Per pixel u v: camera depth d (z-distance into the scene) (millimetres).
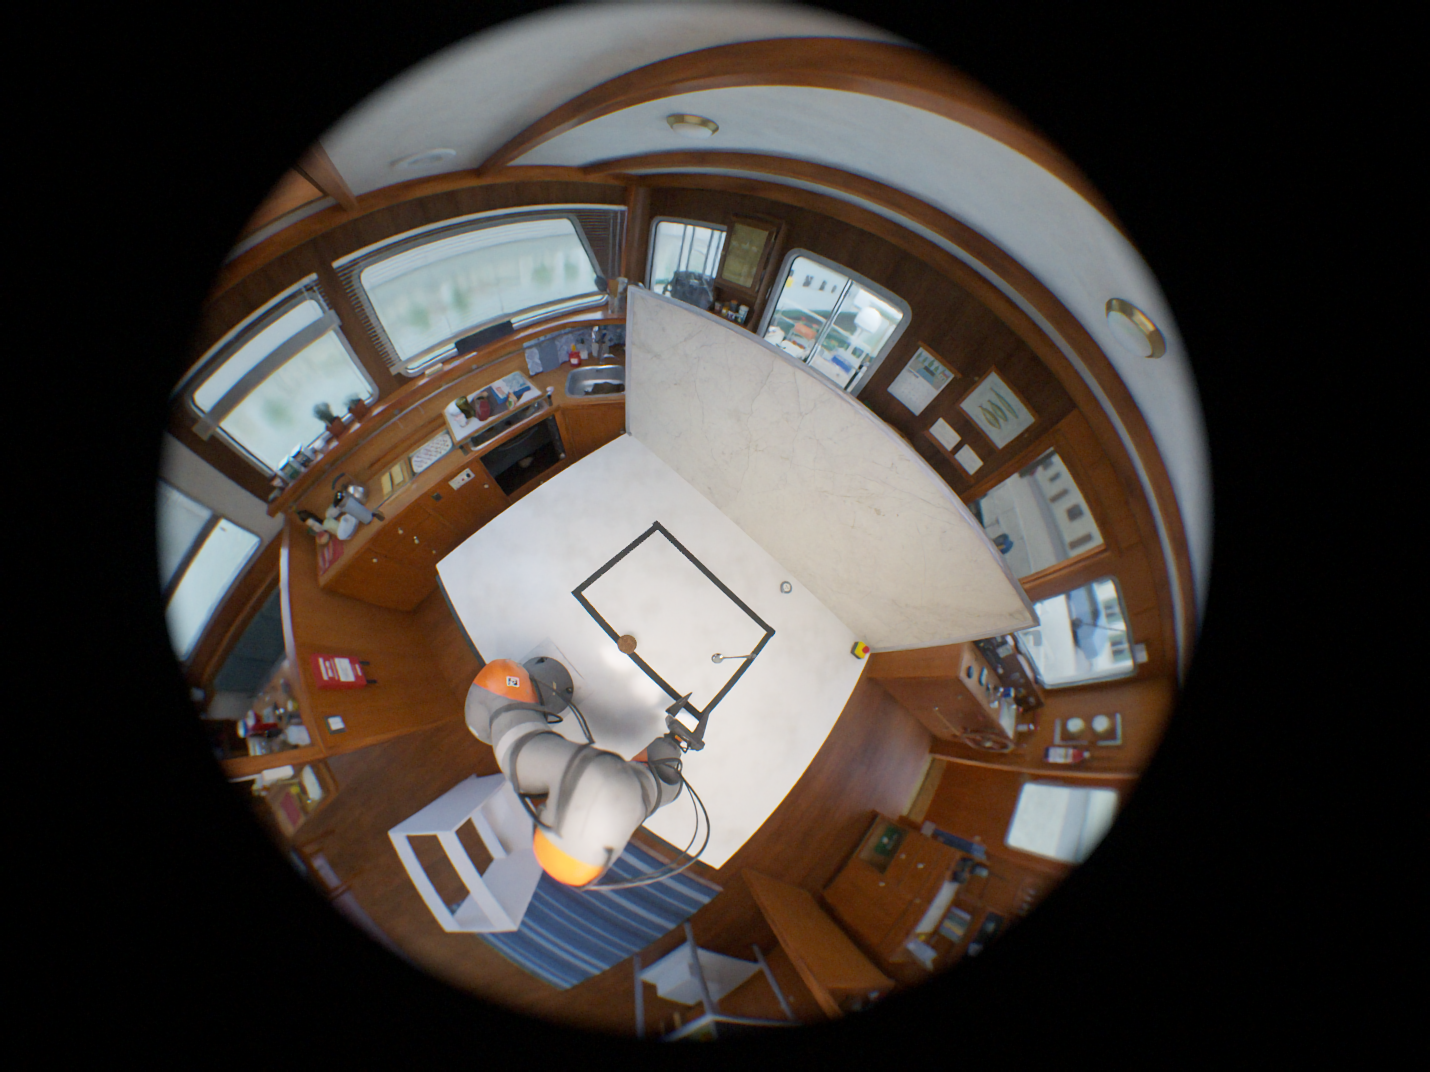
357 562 738
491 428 1206
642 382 1074
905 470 527
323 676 336
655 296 694
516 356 1296
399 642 977
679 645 944
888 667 1557
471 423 1086
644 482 1293
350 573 711
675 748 552
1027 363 391
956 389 705
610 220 966
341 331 392
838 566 915
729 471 1058
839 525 804
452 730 1007
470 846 555
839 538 836
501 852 545
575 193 717
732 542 1212
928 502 516
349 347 470
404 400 833
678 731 569
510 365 1308
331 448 573
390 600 1038
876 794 1125
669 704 822
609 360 1716
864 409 511
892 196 255
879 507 648
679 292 1561
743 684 898
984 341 495
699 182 708
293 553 436
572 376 1599
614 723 750
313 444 513
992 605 449
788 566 1159
